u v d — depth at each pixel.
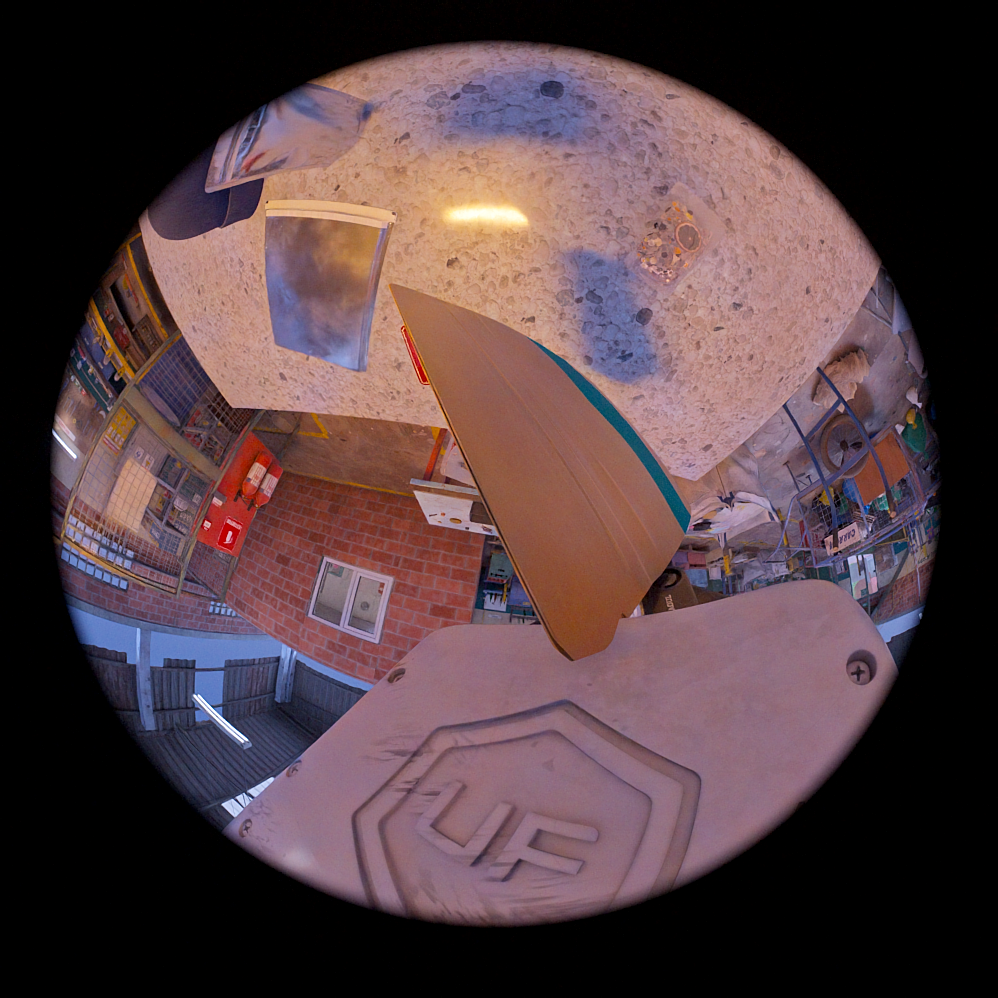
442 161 0.143
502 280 0.321
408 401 0.603
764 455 1.498
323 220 0.193
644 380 0.437
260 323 0.365
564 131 0.087
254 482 1.542
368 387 0.568
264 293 0.298
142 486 0.489
